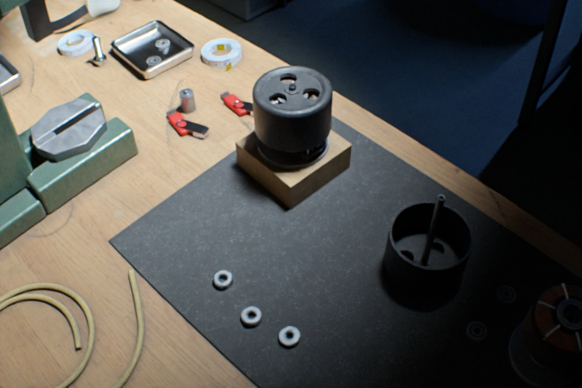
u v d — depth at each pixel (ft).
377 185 2.466
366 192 2.443
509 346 1.953
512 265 2.199
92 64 3.055
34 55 3.141
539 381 1.857
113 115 2.783
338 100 2.823
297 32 7.710
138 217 2.382
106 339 2.026
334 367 1.952
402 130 6.496
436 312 2.079
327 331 2.041
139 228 2.334
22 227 2.302
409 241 2.238
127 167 2.561
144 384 1.918
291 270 2.205
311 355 1.982
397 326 2.048
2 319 2.065
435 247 2.262
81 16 3.223
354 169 2.525
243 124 2.723
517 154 6.260
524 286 2.136
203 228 2.333
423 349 1.986
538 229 2.319
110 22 3.317
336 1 8.217
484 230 2.310
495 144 6.358
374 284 2.161
